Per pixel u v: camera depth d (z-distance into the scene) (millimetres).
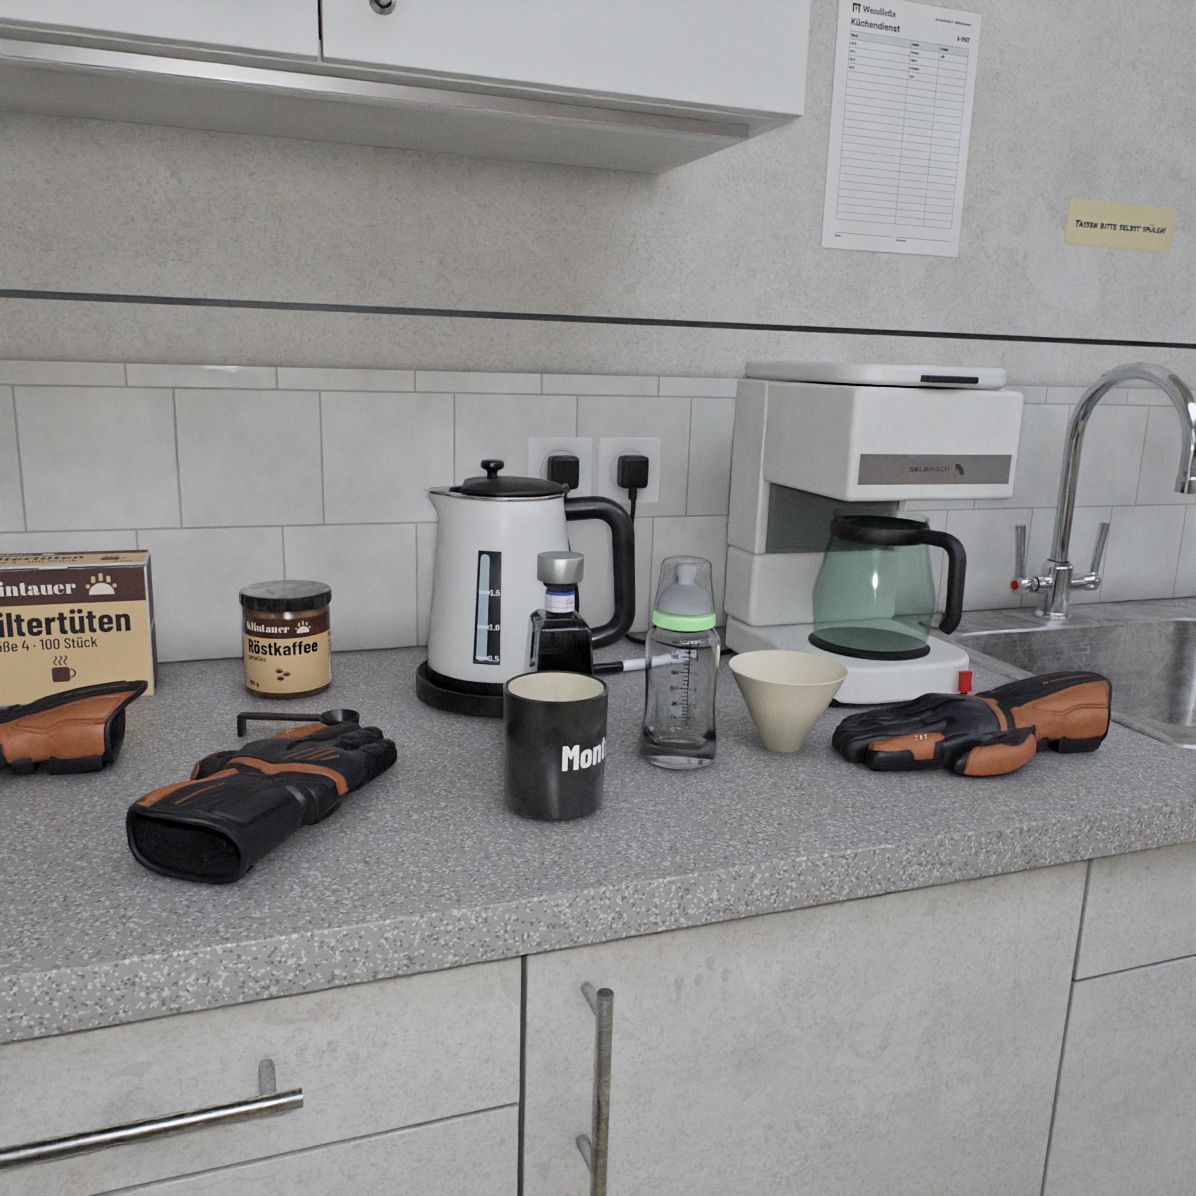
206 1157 681
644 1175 809
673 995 781
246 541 1156
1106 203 1457
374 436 1178
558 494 1030
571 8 842
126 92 914
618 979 761
